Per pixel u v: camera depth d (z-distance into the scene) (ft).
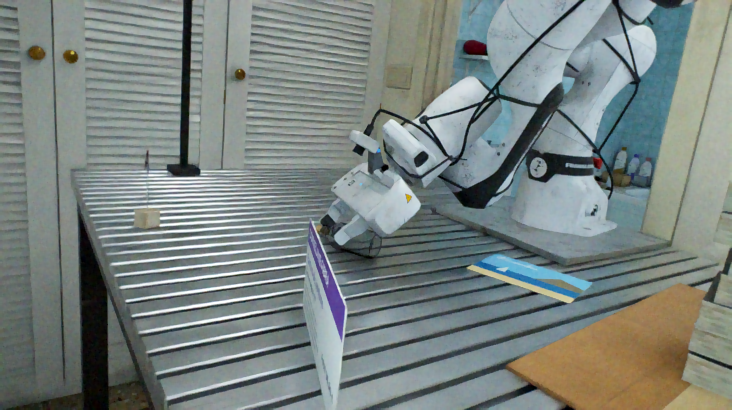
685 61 3.336
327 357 1.272
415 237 2.781
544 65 2.109
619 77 2.916
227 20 5.067
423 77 5.552
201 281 1.916
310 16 5.500
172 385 1.287
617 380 1.523
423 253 2.529
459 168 2.627
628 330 1.877
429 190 4.106
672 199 3.436
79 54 4.420
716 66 3.209
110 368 5.247
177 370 1.361
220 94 5.170
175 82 4.918
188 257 2.149
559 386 1.455
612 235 3.132
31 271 4.631
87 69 4.515
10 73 4.220
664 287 2.430
